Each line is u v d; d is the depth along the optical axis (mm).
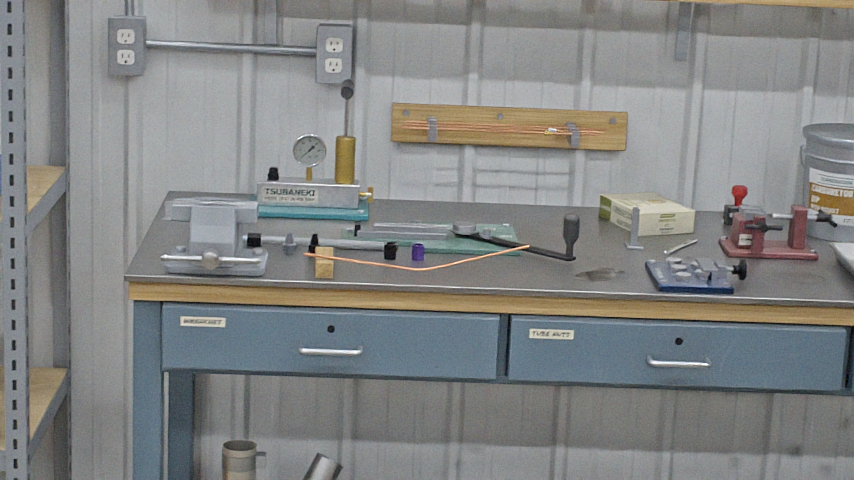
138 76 3509
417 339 2979
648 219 3358
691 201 3596
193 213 2896
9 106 3026
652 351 2995
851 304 2979
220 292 2967
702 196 3614
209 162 3568
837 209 3367
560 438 3719
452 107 3526
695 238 3363
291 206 3416
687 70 3547
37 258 3612
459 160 3581
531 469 3755
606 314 2993
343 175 3412
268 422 3714
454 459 3725
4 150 3045
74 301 3637
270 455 3732
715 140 3585
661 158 3592
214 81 3529
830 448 3759
